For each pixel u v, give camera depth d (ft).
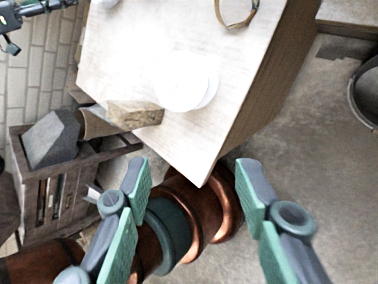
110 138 6.730
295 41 1.556
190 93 0.879
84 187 4.738
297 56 1.998
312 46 2.607
